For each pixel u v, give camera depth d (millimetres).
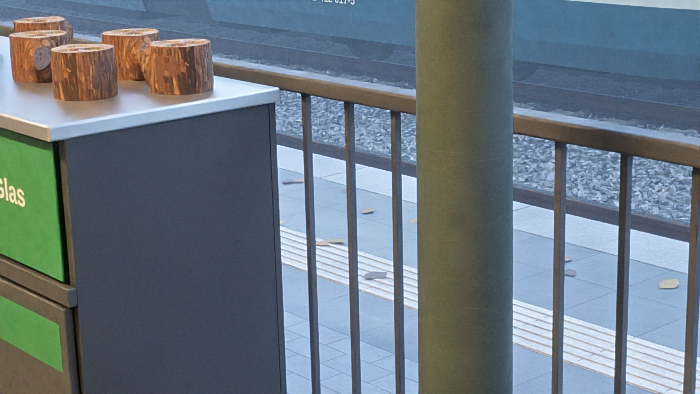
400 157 2051
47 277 2064
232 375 2246
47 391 2117
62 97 2120
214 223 2163
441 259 1604
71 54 2091
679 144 1616
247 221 2208
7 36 2952
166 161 2078
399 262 2092
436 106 1560
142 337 2108
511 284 1645
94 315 2041
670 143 1625
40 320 2086
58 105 2080
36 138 1999
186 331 2164
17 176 2071
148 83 2179
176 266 2127
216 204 2158
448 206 1583
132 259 2069
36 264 2078
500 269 1613
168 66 2130
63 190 1982
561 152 1785
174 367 2161
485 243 1593
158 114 2041
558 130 1760
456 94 1544
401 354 2132
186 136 2095
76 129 1950
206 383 2211
